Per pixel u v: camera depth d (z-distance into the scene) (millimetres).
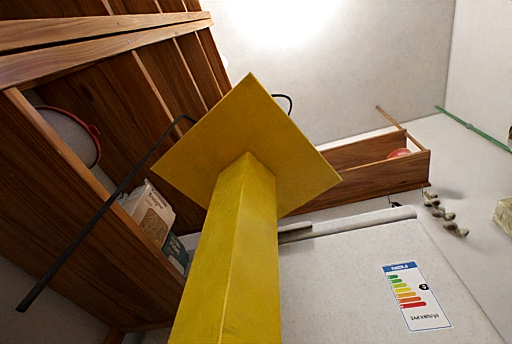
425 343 510
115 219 427
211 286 303
